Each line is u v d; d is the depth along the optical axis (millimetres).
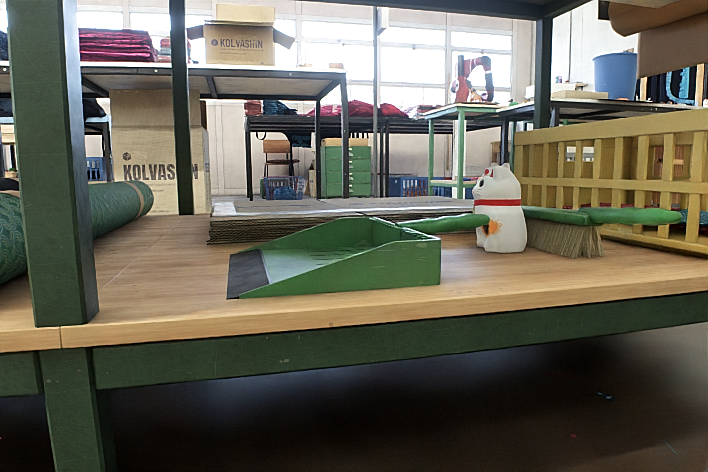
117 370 372
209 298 437
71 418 368
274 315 394
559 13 1402
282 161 6407
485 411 664
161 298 438
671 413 640
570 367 806
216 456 562
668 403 669
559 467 531
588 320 476
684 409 650
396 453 568
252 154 6832
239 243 769
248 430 621
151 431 616
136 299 434
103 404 392
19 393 356
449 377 778
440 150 7514
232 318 386
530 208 711
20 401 690
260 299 433
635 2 1007
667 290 494
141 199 1076
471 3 1386
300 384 758
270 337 398
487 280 499
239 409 677
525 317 456
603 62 2980
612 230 747
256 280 485
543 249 673
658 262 582
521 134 979
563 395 706
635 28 1276
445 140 7495
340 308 407
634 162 1073
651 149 1024
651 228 765
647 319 495
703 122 581
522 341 460
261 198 5882
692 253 621
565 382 749
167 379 382
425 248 472
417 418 649
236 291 455
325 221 783
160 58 2558
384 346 425
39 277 348
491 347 452
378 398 709
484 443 585
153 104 2903
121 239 827
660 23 1208
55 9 325
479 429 618
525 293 450
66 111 338
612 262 586
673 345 893
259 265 557
